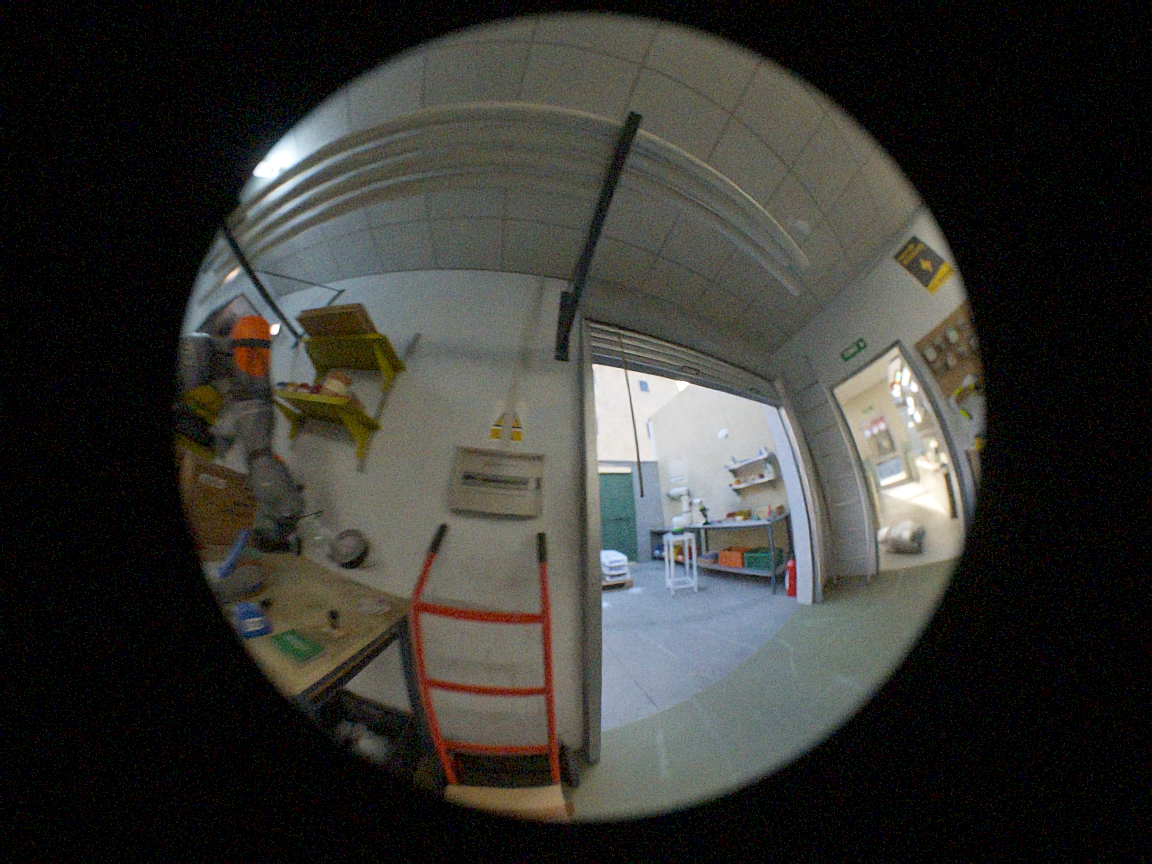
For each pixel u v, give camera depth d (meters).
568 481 0.779
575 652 0.462
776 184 0.475
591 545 0.609
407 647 0.283
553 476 0.774
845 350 1.033
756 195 0.615
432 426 0.728
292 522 0.156
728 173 0.557
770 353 2.056
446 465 0.680
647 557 3.586
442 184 0.328
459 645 0.381
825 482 1.144
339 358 0.622
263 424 0.142
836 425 1.175
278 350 0.516
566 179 0.394
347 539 0.332
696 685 0.457
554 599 0.558
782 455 1.415
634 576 2.749
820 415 1.376
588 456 0.756
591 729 0.223
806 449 1.467
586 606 0.528
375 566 0.417
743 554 1.771
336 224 0.519
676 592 1.887
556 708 0.306
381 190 0.256
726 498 2.618
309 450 0.468
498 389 0.883
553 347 1.080
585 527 0.664
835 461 1.142
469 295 1.140
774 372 1.487
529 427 0.841
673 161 0.304
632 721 0.311
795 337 1.659
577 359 1.082
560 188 0.415
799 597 0.781
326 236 0.542
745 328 1.772
